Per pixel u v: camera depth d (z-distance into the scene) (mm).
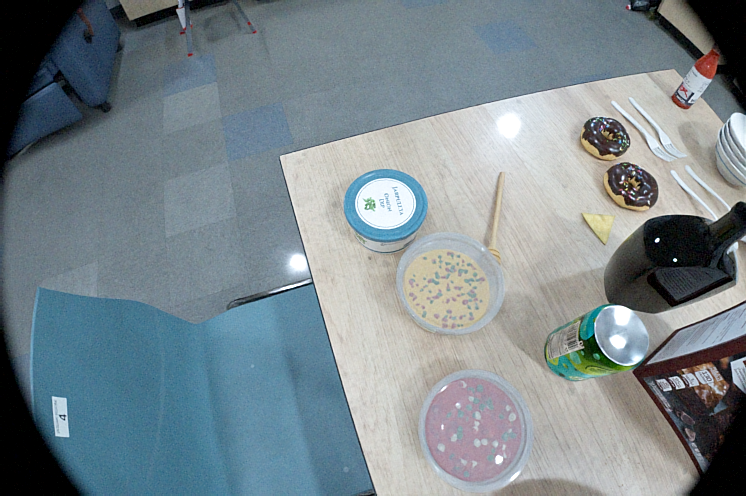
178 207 1379
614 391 385
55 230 1333
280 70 1768
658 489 331
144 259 1272
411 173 529
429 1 2097
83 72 1397
